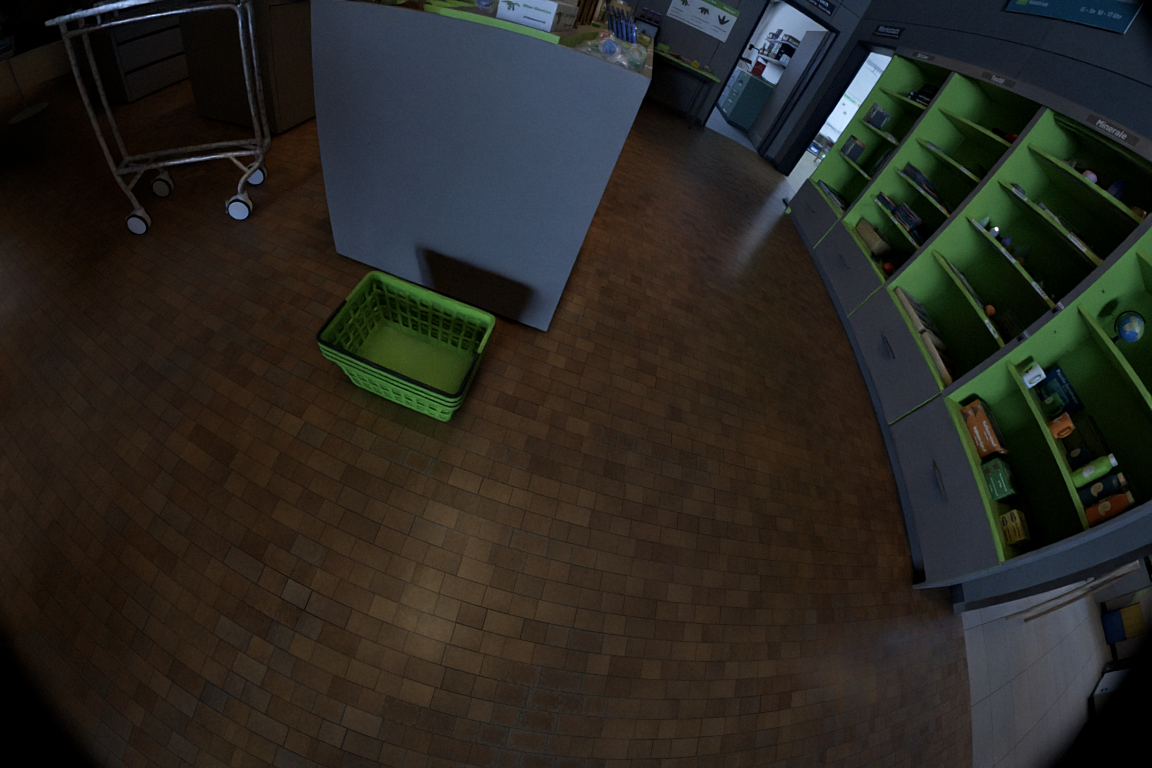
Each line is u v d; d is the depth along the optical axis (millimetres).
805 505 1147
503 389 1110
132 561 420
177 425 665
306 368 927
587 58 634
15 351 443
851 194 2826
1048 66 862
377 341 1016
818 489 1212
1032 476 851
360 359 751
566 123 747
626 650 715
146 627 353
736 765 525
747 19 3407
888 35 2426
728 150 4109
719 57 3860
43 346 520
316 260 1178
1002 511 838
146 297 813
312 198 1374
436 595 692
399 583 681
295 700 424
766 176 3964
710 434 1238
